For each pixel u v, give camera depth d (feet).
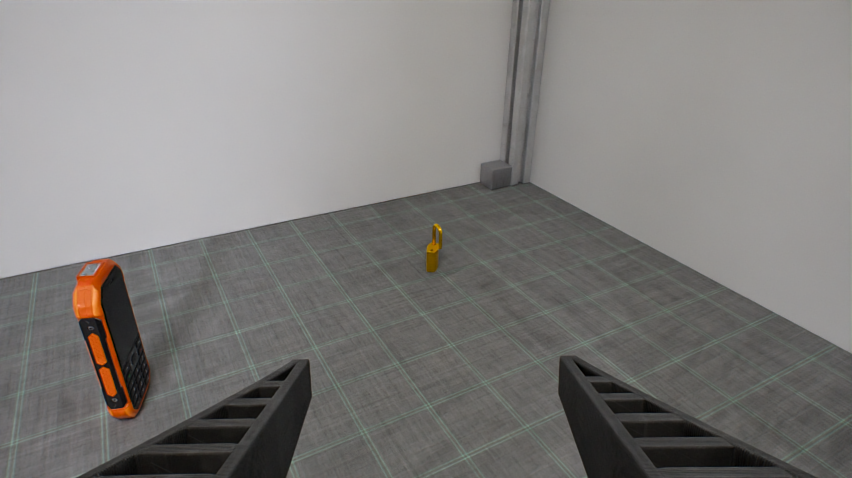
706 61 2.042
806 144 1.805
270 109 2.353
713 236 2.171
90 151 2.089
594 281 2.189
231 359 1.737
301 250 2.363
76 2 1.885
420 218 2.666
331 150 2.570
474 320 1.943
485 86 2.845
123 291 1.459
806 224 1.859
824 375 1.729
